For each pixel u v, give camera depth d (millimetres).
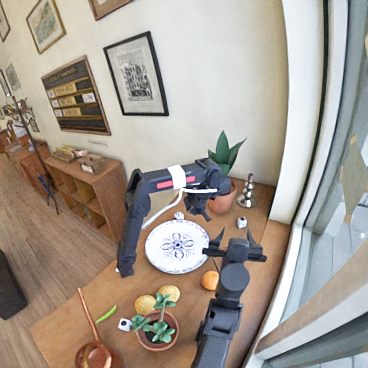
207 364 201
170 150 1256
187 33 765
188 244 704
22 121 2471
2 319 1451
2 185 4526
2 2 1937
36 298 1632
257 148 767
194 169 514
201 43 743
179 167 527
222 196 710
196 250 664
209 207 839
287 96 551
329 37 241
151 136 1332
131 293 612
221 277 288
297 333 149
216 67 751
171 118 1122
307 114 381
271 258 489
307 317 139
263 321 331
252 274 481
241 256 309
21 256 2235
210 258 615
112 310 563
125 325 481
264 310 363
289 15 299
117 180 1767
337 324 99
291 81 383
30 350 1137
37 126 3129
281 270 426
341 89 258
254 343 291
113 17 1022
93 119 1727
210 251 417
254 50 575
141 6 851
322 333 116
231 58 673
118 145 1692
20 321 1413
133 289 625
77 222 2549
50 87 2079
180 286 569
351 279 91
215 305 293
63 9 1284
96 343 391
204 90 863
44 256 2146
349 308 88
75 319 572
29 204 3344
